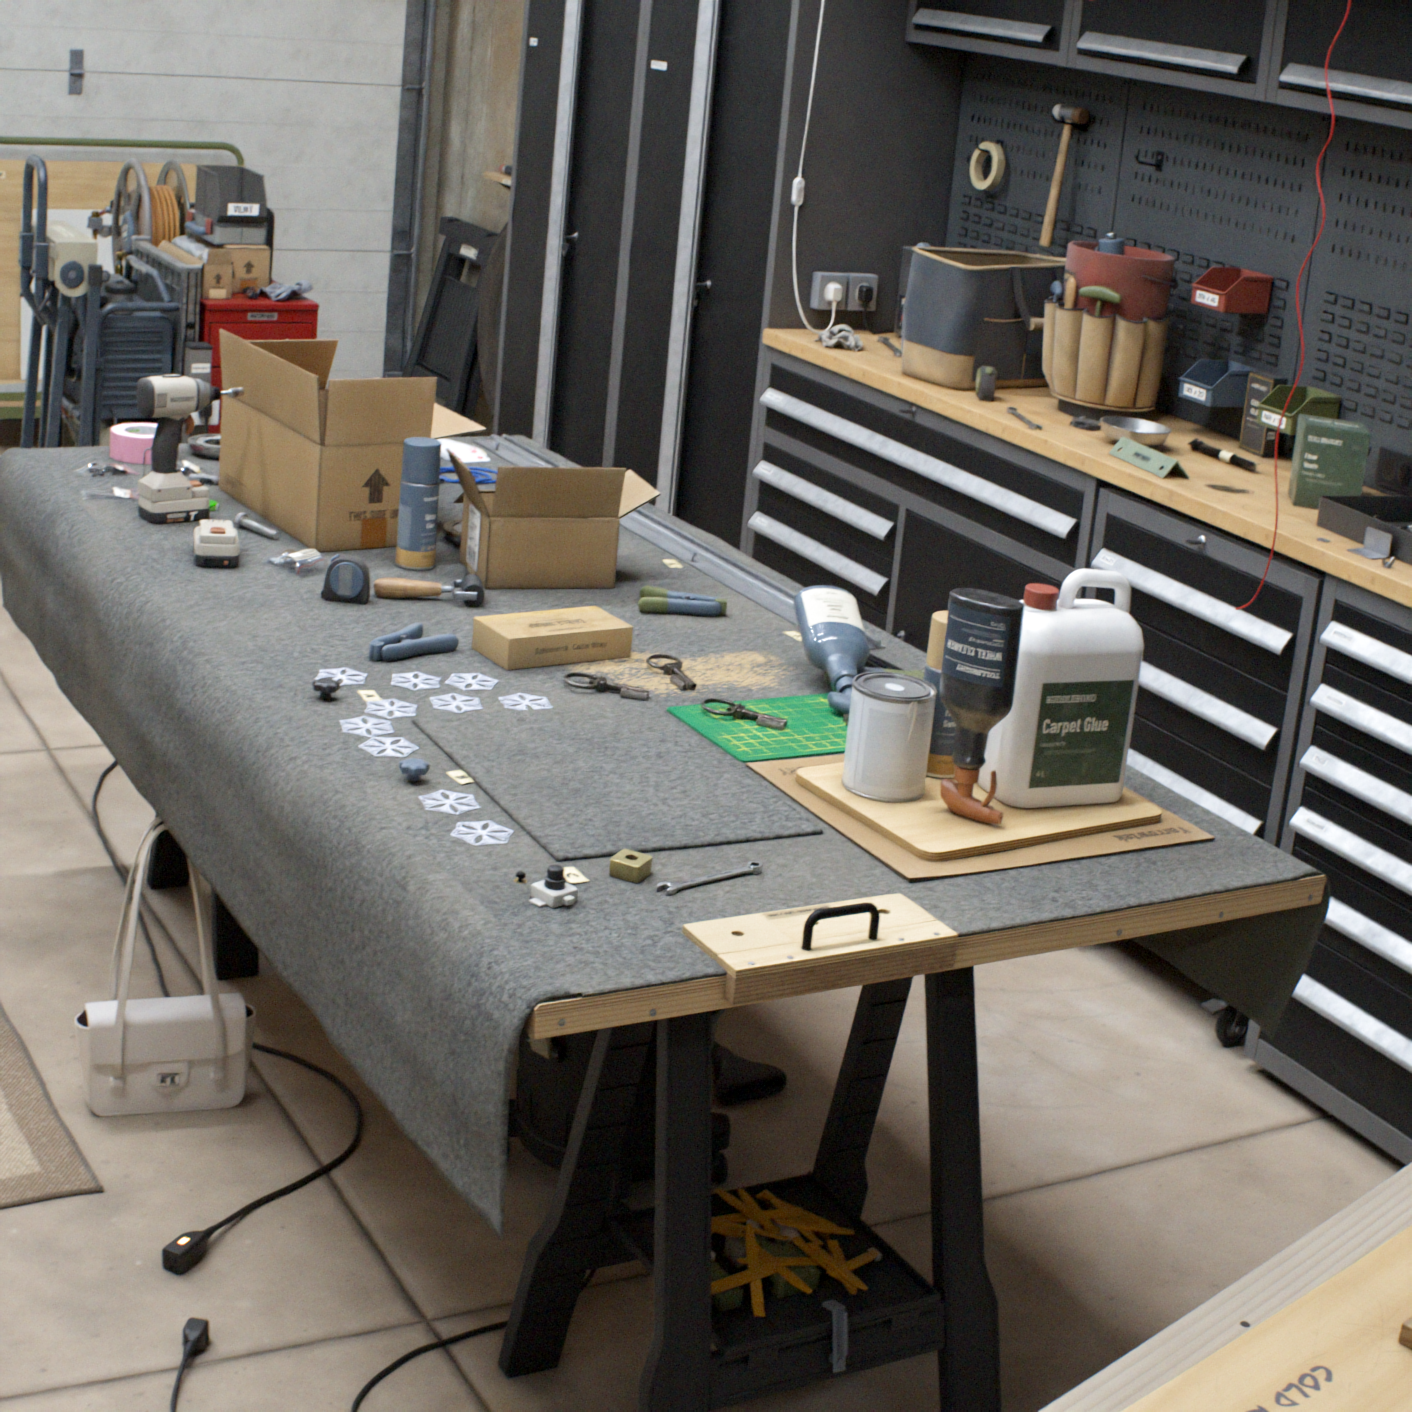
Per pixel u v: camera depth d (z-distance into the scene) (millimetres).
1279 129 4670
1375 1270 1281
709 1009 2409
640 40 6082
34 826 4688
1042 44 5058
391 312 8885
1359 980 3917
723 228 5747
